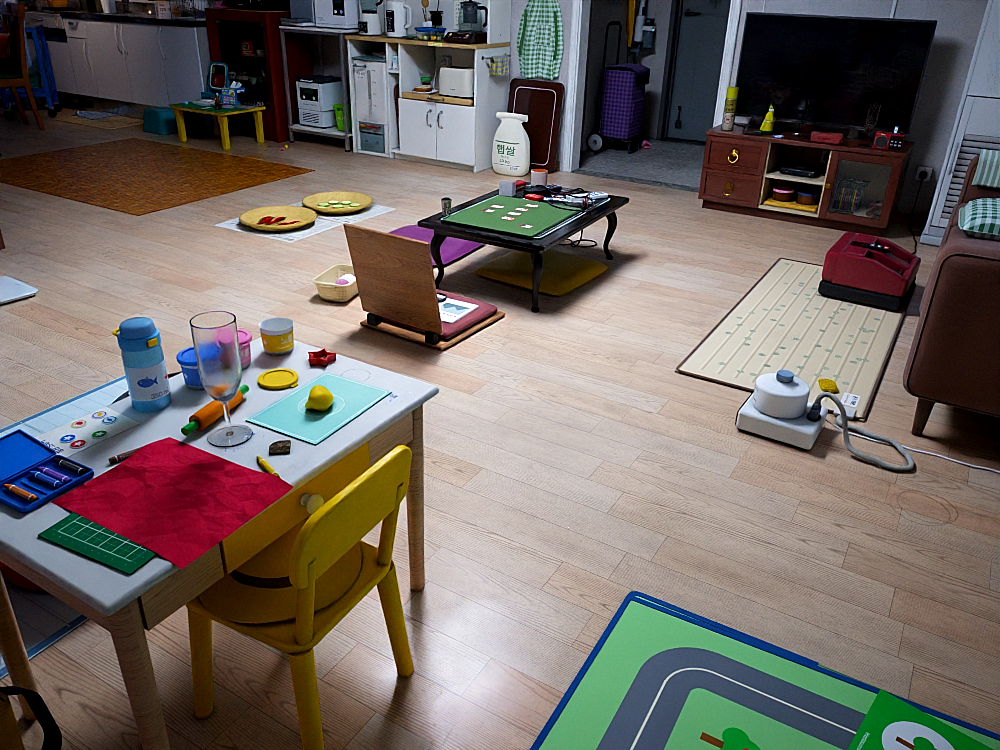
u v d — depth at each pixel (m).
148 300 3.186
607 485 2.107
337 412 1.418
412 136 5.552
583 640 1.610
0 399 2.432
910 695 1.508
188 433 1.319
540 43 5.242
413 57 5.501
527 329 3.028
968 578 1.813
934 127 4.277
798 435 2.275
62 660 1.527
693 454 2.257
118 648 1.051
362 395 1.478
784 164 4.702
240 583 1.290
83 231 3.986
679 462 2.218
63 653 1.543
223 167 5.332
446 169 5.489
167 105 6.525
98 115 6.961
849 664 1.573
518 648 1.586
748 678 1.527
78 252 3.693
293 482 1.227
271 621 1.236
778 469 2.199
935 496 2.103
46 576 1.034
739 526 1.963
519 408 2.471
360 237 2.758
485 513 1.982
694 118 6.626
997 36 3.701
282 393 1.482
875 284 3.260
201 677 1.370
